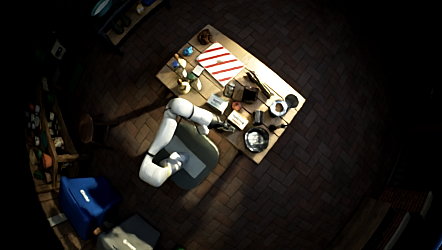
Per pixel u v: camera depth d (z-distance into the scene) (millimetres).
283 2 2040
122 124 1484
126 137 1479
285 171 1753
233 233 1565
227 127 848
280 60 1897
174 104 660
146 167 581
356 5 2411
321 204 1782
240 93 1131
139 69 1589
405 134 2189
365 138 2005
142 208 1403
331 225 1776
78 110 1321
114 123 1393
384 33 2480
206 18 1805
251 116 1125
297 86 1893
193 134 1350
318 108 1910
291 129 1819
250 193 1660
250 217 1624
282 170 1749
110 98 1475
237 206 1619
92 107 1396
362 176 1934
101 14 886
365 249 1291
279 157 1760
